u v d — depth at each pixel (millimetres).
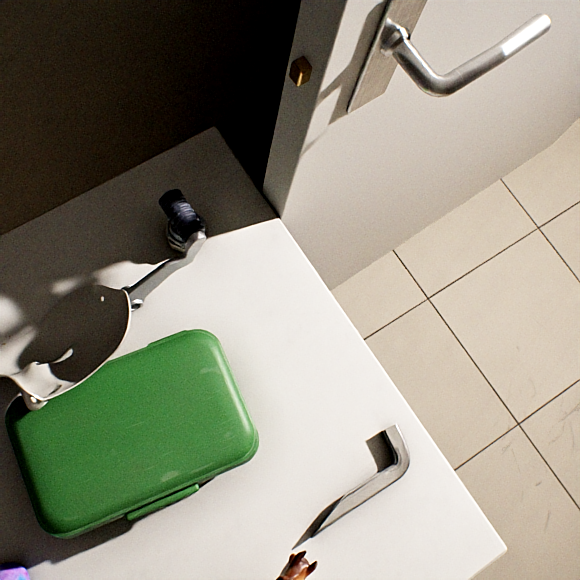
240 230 772
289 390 728
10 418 621
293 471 706
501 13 643
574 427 1521
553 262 1628
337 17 460
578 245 1647
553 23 779
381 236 1323
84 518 603
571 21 819
